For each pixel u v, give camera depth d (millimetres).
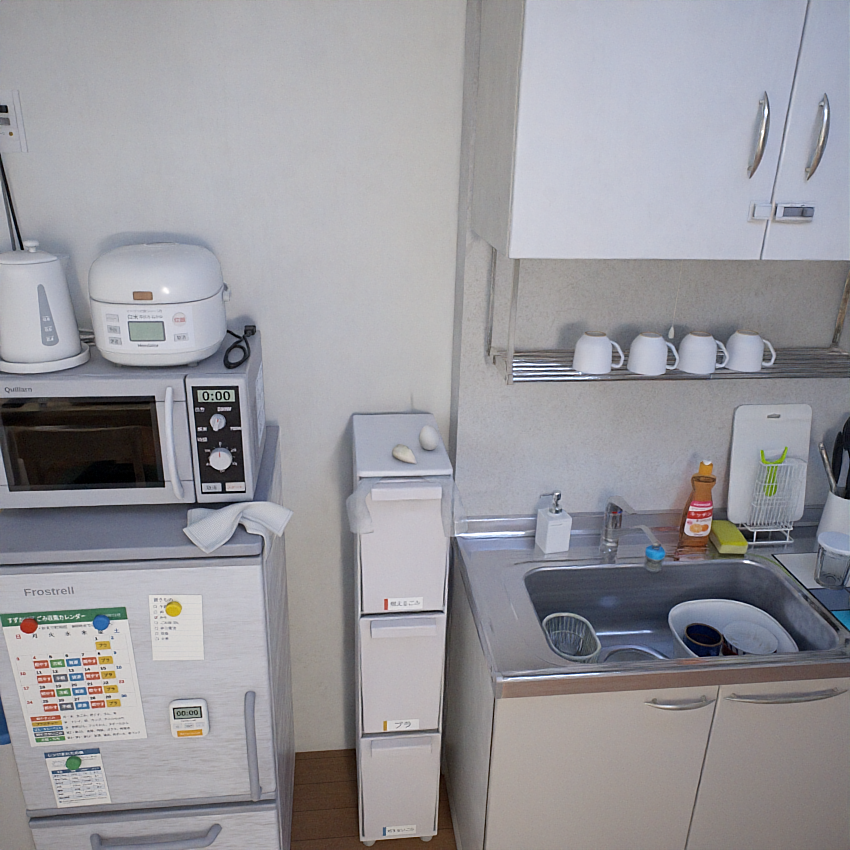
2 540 1311
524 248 1291
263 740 1486
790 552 1860
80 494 1368
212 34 1549
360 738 1826
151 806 1514
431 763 1870
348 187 1689
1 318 1293
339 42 1580
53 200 1631
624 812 1591
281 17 1552
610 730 1500
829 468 1867
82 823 1510
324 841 1994
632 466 1899
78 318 1728
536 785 1533
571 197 1268
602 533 1872
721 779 1587
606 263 1697
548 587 1790
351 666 2176
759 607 1831
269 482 1546
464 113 1632
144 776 1486
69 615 1333
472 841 1737
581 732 1494
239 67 1577
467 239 1643
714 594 1850
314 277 1754
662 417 1857
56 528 1353
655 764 1549
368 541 1618
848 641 1543
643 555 1830
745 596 1851
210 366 1377
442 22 1588
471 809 1742
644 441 1876
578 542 1879
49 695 1389
